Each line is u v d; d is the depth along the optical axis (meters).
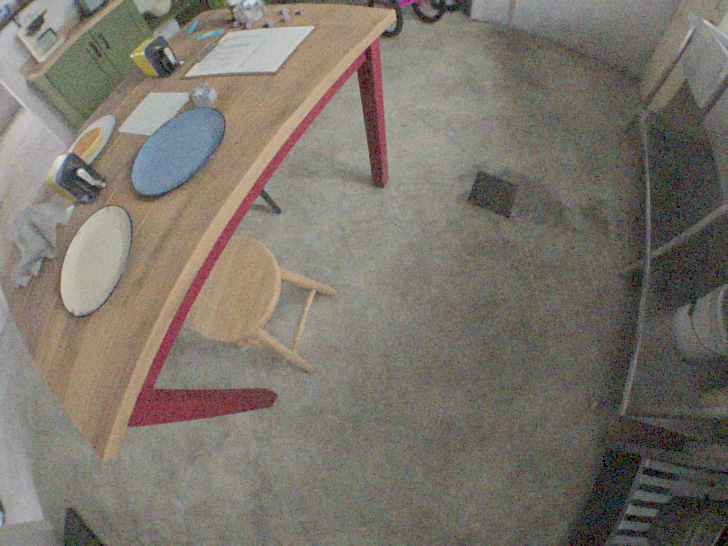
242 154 0.473
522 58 1.654
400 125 1.455
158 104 0.556
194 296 0.510
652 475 0.817
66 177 0.405
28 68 0.822
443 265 1.190
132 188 0.476
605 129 1.416
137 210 0.455
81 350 0.371
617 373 0.992
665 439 0.865
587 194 1.269
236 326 0.693
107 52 1.088
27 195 1.673
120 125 0.562
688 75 0.757
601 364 1.012
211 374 1.091
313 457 0.974
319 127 1.485
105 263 0.418
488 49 1.692
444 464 0.943
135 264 0.417
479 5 1.740
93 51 0.996
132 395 0.361
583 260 1.161
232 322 0.697
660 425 0.724
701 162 1.084
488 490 0.897
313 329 1.134
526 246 1.197
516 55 1.666
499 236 1.218
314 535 0.868
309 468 0.960
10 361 1.131
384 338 1.109
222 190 0.450
